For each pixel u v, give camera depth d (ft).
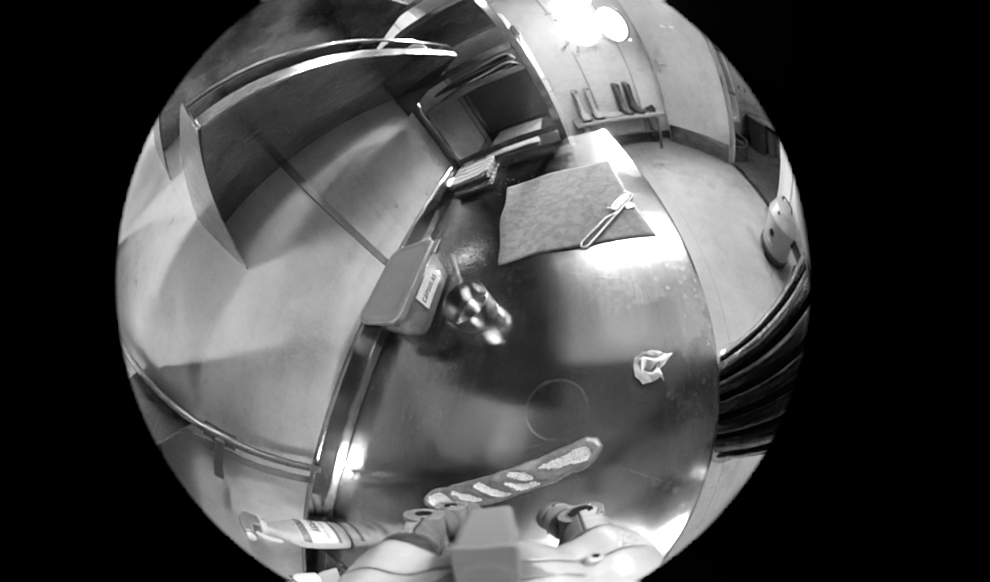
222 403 0.553
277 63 0.586
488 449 0.759
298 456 0.858
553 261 1.180
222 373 0.623
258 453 0.566
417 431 0.979
